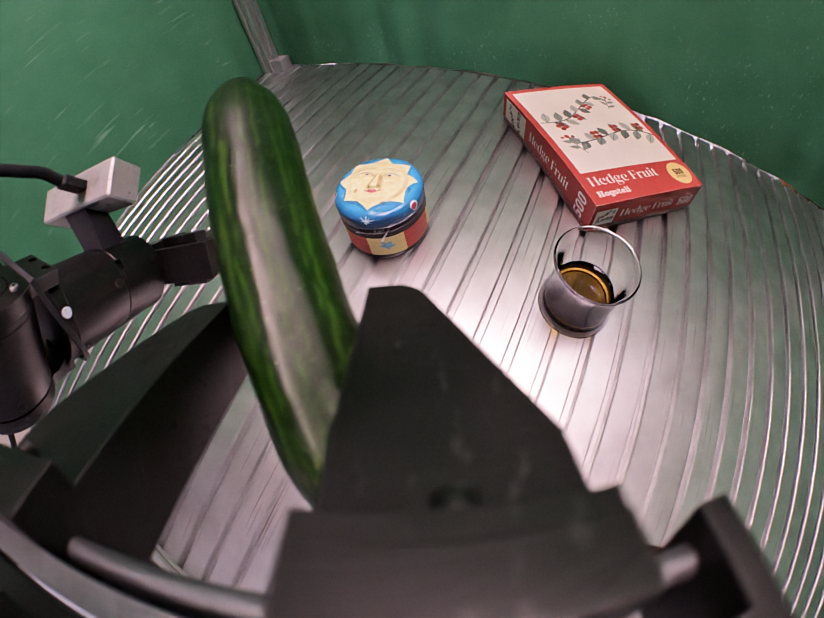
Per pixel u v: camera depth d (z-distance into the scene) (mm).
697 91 380
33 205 350
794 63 220
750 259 335
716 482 238
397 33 554
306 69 697
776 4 172
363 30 573
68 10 230
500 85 547
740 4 214
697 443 260
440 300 364
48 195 139
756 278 322
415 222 363
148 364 66
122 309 166
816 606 117
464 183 436
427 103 538
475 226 402
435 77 582
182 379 70
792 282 309
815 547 160
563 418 306
